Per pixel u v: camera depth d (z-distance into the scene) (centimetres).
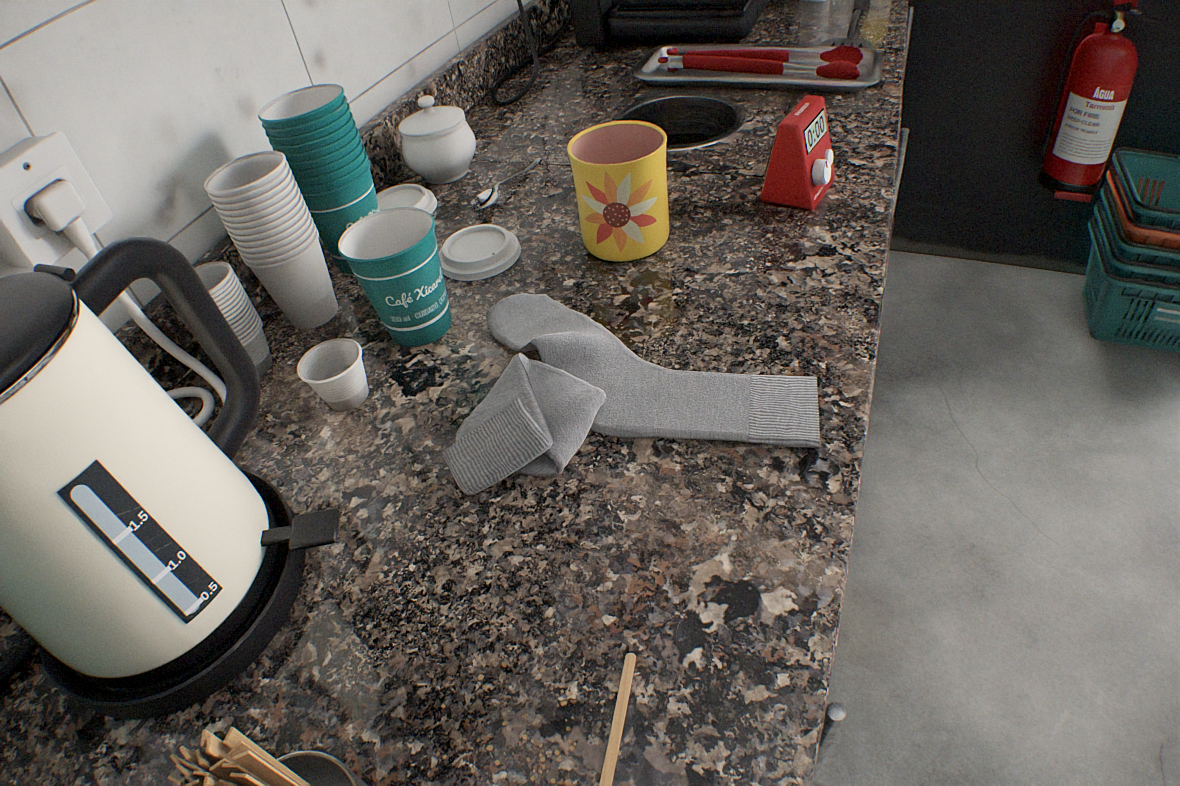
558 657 37.4
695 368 52.0
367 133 76.8
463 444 46.8
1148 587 121.5
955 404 161.0
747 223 65.0
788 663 35.3
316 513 41.7
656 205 59.7
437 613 40.3
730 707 34.2
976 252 196.5
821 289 56.6
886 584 131.8
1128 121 154.4
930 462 150.4
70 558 30.3
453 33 91.5
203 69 57.7
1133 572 124.3
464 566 42.3
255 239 54.5
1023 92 160.7
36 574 29.9
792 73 86.4
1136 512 133.1
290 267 57.1
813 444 44.7
